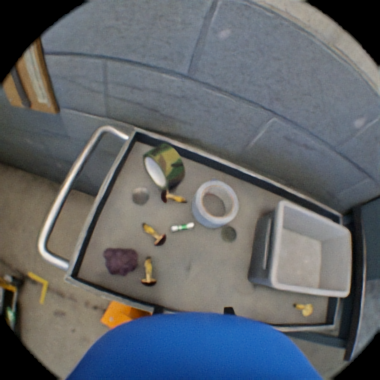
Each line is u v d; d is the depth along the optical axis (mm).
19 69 299
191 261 429
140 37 275
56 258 312
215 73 329
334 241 496
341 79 250
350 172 466
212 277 428
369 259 469
